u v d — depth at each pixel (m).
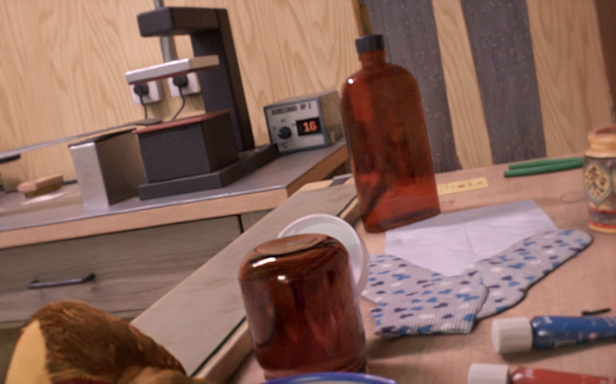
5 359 2.479
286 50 2.007
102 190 1.508
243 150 1.724
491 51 1.063
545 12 1.891
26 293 1.547
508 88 1.073
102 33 2.135
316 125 1.743
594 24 1.865
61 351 0.295
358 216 0.947
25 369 0.313
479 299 0.552
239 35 2.032
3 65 2.244
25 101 2.248
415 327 0.526
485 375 0.393
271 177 1.449
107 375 0.300
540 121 1.075
